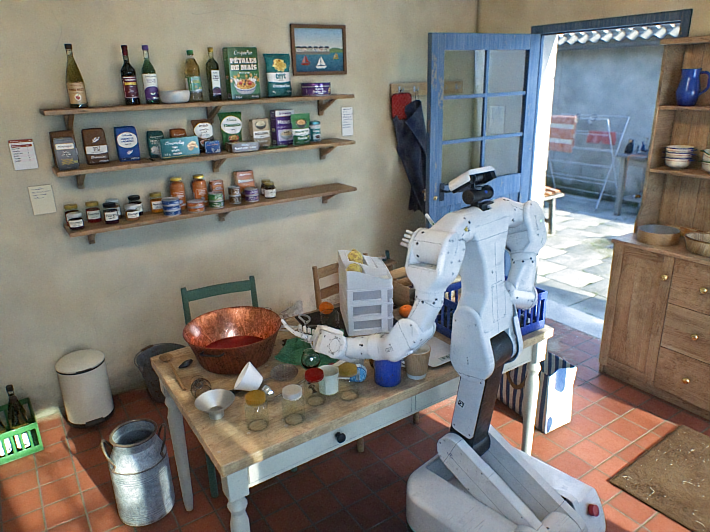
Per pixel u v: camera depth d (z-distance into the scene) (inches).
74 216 109.44
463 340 69.78
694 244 110.48
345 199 154.04
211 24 121.83
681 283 112.45
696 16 115.14
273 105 134.88
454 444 76.41
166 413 123.10
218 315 89.47
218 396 71.94
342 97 134.27
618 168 297.44
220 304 140.78
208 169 129.92
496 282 69.00
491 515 72.76
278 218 143.74
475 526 71.09
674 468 100.77
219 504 96.24
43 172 111.05
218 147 124.46
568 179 324.89
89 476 104.12
